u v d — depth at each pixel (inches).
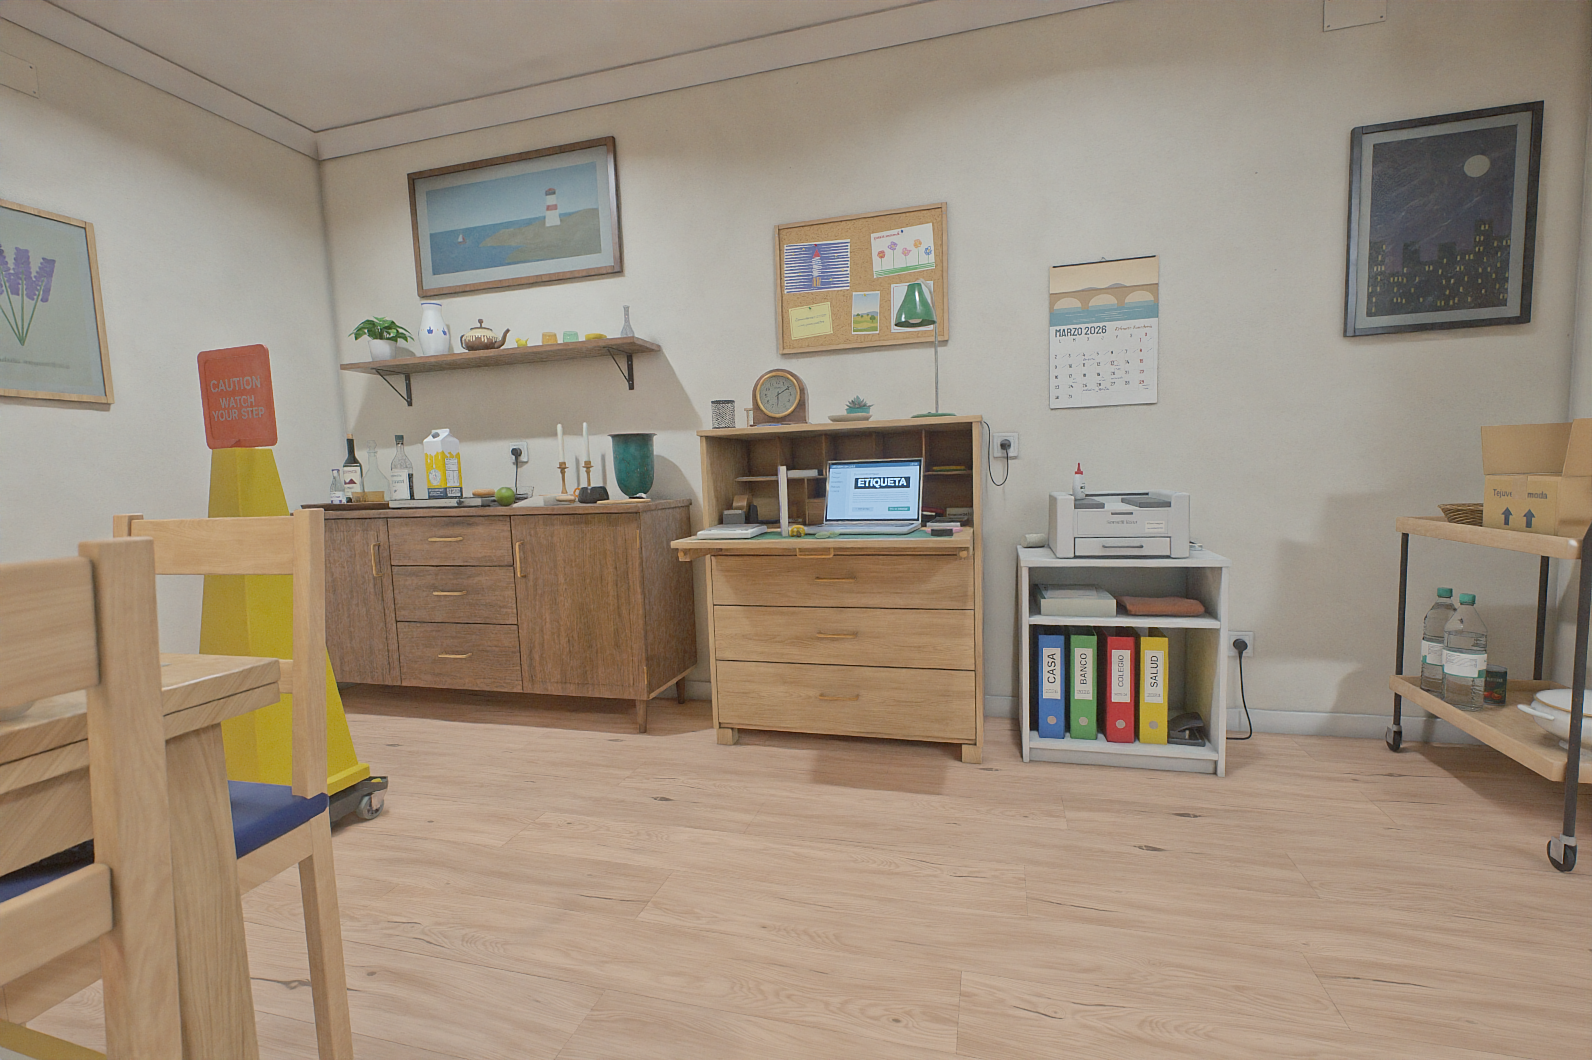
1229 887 59.95
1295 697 92.30
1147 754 82.60
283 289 119.17
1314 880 60.50
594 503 103.78
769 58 101.83
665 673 103.46
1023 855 65.99
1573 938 52.26
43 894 18.29
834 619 89.27
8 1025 24.16
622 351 109.98
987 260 97.21
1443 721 87.72
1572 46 78.50
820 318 103.75
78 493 92.27
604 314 113.66
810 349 104.41
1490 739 67.43
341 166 124.59
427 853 70.18
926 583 85.66
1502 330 82.67
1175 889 59.93
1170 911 57.04
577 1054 44.95
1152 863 63.93
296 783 41.38
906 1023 46.51
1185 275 90.92
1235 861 63.77
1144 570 94.85
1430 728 88.17
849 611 88.63
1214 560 78.46
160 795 20.33
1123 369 93.74
